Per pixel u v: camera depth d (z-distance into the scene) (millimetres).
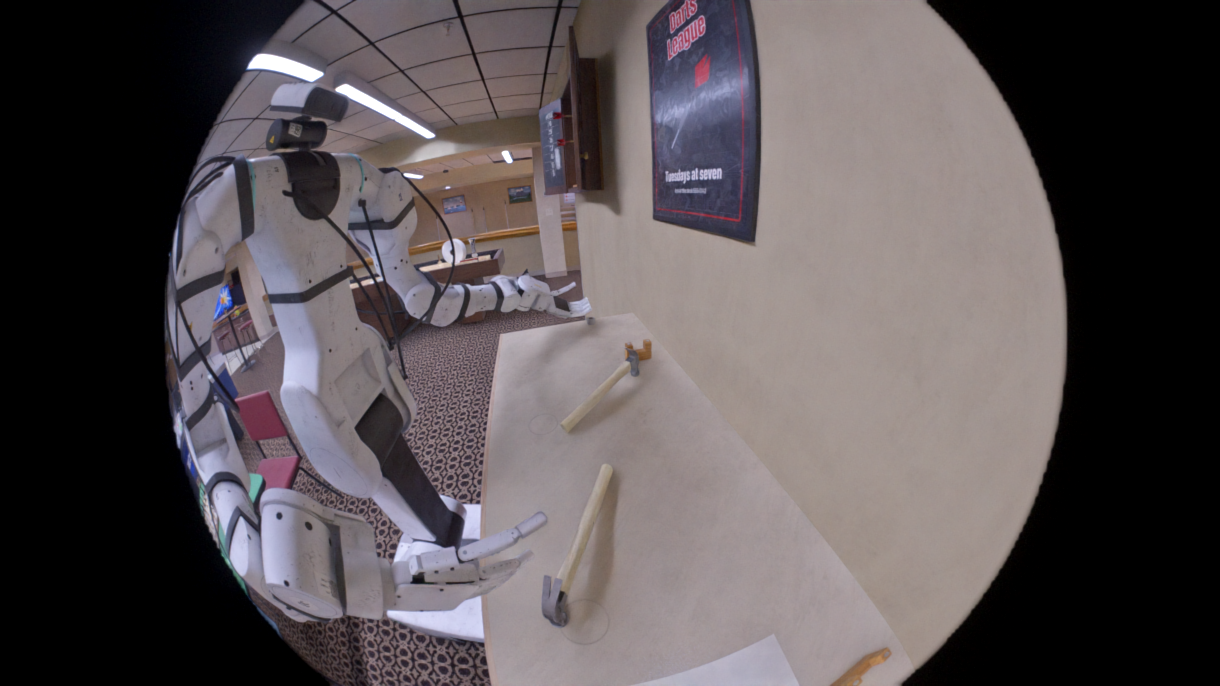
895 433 239
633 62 702
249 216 131
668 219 717
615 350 931
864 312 277
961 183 120
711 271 597
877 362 265
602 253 1568
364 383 411
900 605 151
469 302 740
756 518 404
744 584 308
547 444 587
